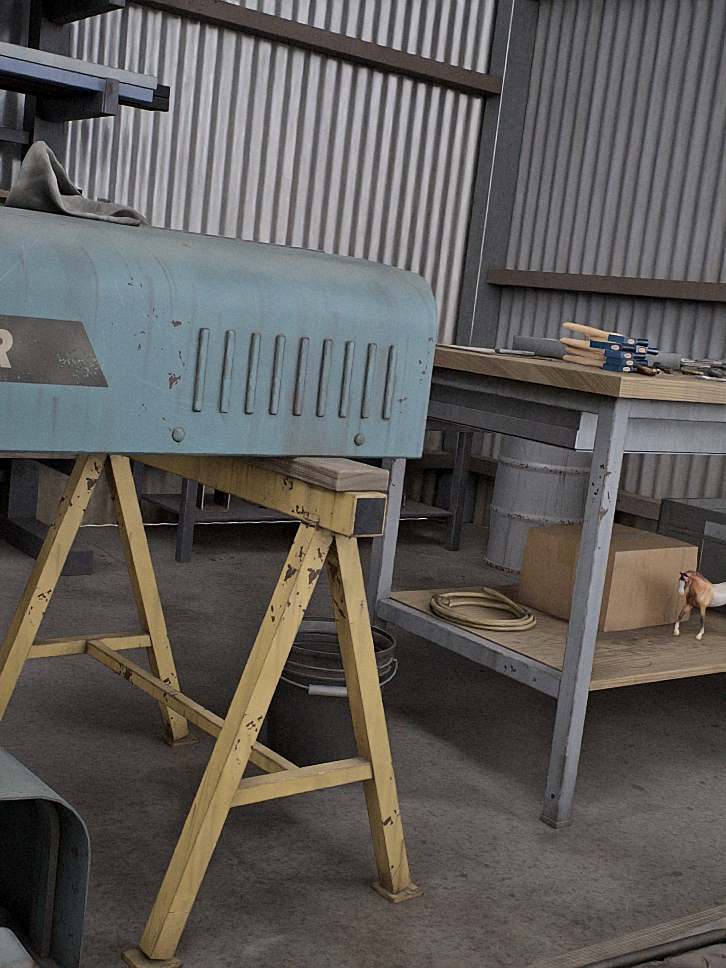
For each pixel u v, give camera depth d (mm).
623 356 2304
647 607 2709
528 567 2783
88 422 1508
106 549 4127
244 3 4468
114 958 1675
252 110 4567
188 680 2866
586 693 2246
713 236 4436
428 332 1814
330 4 4677
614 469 2177
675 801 2467
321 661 2334
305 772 1779
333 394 1728
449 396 2592
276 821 2159
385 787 1869
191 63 4378
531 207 5193
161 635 2396
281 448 1691
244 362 1629
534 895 1994
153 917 1674
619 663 2398
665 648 2555
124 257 1515
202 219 4512
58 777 2242
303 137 4717
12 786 1518
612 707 3030
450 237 5223
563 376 2201
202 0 4246
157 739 2478
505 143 5172
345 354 1728
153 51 4286
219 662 3029
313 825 2159
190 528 4050
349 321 1722
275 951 1737
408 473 5329
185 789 2251
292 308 1661
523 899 1976
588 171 4932
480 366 2379
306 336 1682
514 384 2359
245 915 1826
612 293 4711
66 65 3464
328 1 4657
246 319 1618
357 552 1746
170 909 1657
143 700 2697
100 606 3415
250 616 3487
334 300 1705
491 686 3086
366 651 1792
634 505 4595
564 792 2261
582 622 2210
